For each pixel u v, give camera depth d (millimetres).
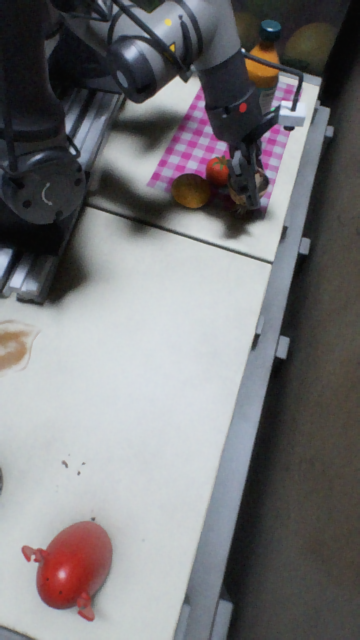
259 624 357
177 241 592
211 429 458
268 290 636
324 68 843
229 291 556
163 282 554
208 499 422
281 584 336
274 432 539
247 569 452
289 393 527
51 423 446
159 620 367
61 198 376
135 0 847
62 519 400
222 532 460
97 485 418
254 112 456
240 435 518
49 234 522
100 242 578
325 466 326
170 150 689
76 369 480
